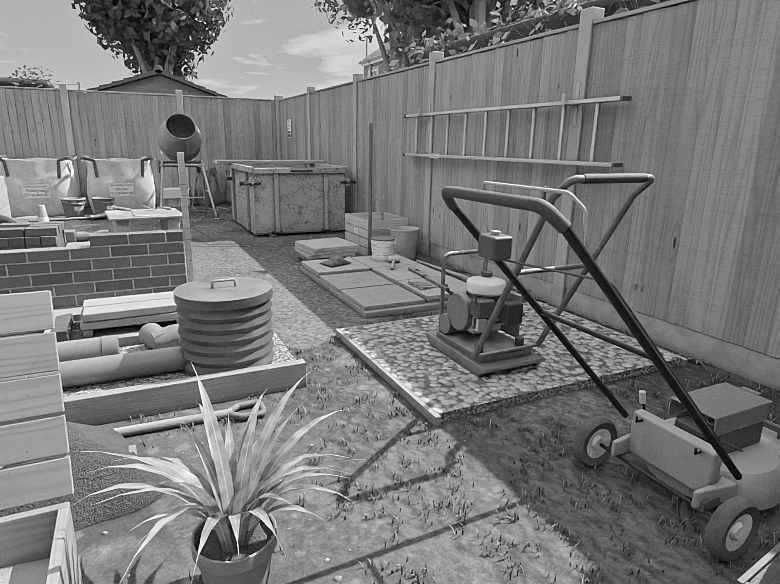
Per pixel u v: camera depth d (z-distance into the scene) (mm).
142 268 3518
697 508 1512
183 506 1063
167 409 2184
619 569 1410
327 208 6443
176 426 2063
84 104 8319
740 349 2610
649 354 1174
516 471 1827
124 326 3185
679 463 1603
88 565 1395
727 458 1413
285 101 9219
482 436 2044
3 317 1227
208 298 2231
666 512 1634
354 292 3740
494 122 4136
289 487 1232
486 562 1426
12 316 1234
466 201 4584
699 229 2735
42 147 8225
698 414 1304
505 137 3894
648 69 2903
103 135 8530
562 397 2372
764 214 2446
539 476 1802
